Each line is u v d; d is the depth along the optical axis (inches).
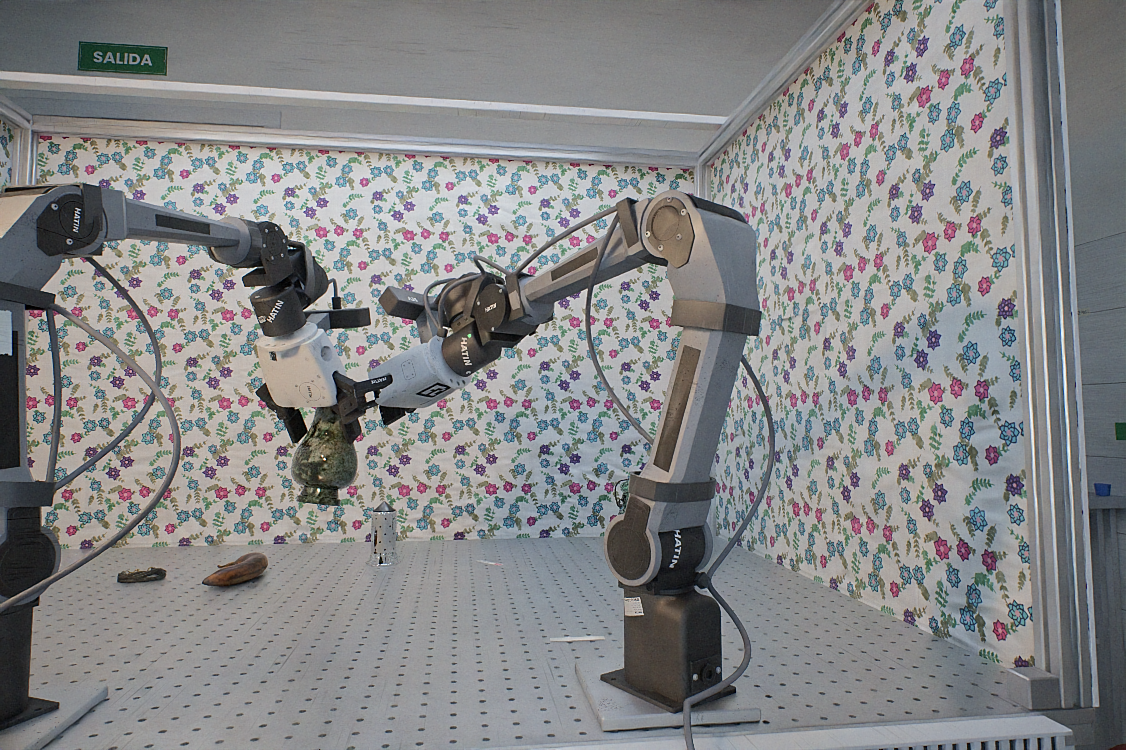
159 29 88.14
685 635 23.24
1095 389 77.82
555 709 24.03
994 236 28.91
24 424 22.78
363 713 23.70
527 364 59.40
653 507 23.87
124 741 21.64
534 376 59.41
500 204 60.09
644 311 61.18
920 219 33.57
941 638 31.79
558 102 94.16
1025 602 27.13
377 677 26.99
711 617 23.97
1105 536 75.45
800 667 28.09
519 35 94.15
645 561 23.91
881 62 36.83
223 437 55.58
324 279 38.03
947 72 31.82
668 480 24.02
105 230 25.05
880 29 36.95
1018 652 27.44
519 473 58.63
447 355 34.32
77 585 41.80
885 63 36.48
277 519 55.70
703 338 23.37
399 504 57.09
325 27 90.86
